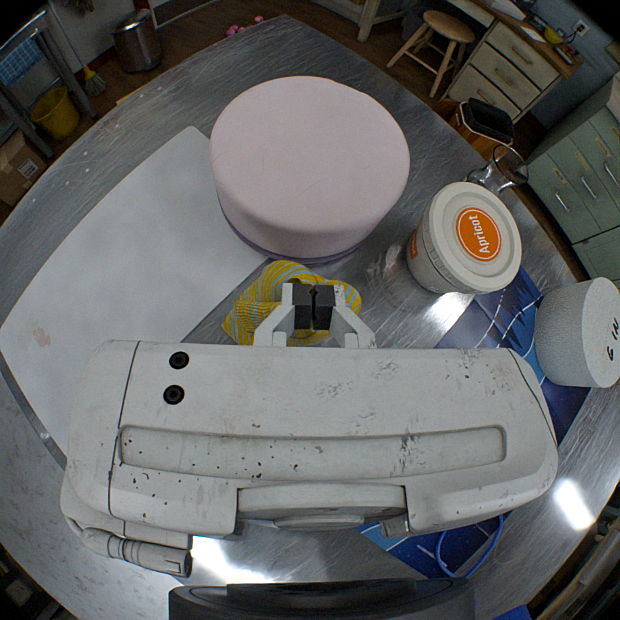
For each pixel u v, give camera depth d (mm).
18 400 319
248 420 109
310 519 90
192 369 120
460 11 1197
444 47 1556
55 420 323
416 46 1535
